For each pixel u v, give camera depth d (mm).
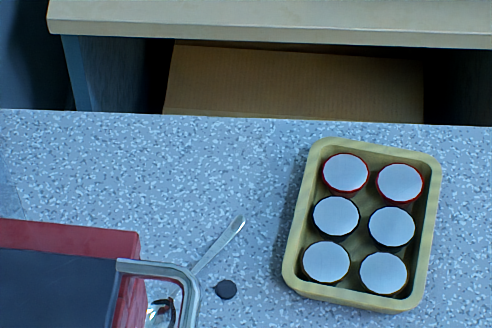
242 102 1737
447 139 910
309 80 1760
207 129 917
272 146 907
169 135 913
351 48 1831
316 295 802
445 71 1859
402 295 825
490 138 910
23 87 1626
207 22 1193
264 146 907
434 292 832
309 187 849
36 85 1710
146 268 563
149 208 874
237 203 877
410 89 1750
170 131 916
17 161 900
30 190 884
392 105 1732
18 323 547
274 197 880
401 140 910
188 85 1756
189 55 1790
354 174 860
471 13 1198
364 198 874
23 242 590
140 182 888
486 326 817
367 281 809
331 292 799
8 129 917
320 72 1769
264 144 908
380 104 1734
